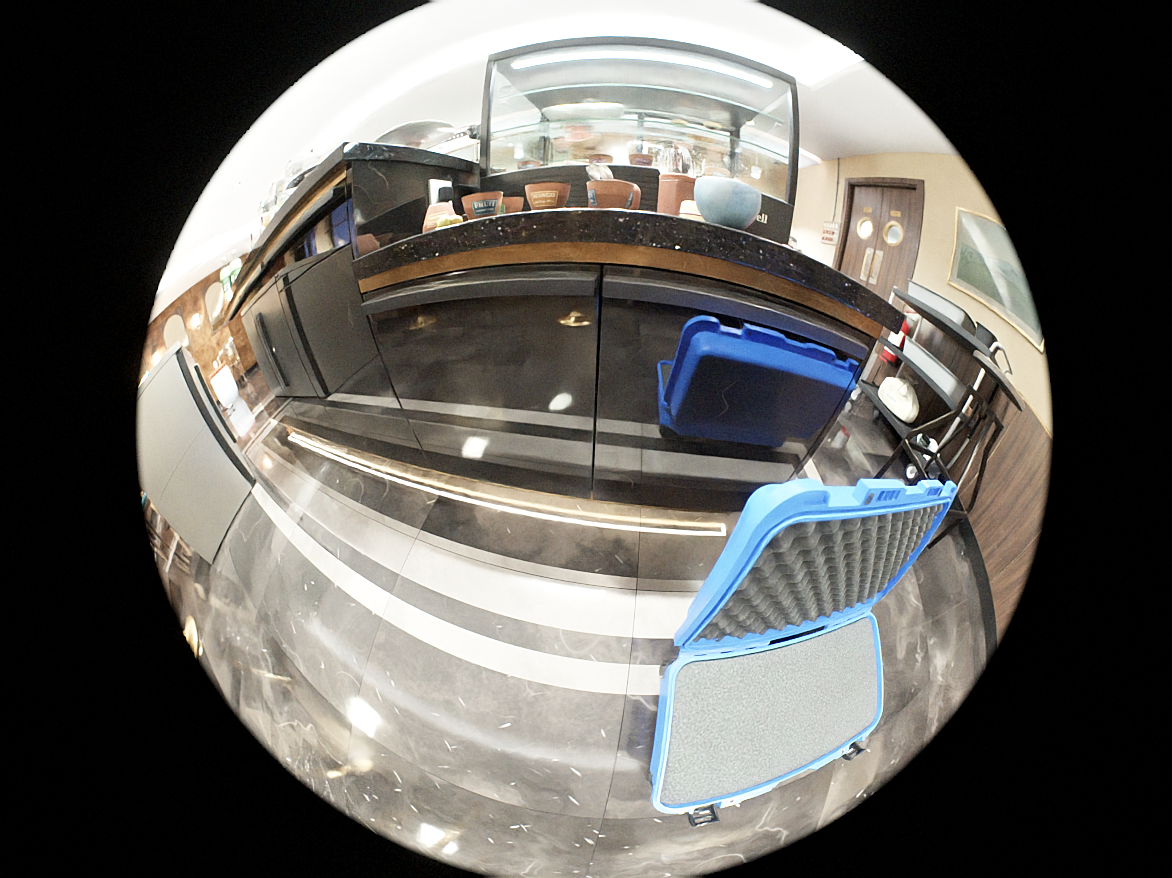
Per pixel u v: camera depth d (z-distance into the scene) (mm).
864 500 163
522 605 491
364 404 504
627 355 354
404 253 247
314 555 443
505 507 686
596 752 238
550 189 276
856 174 748
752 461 454
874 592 253
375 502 640
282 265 226
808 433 387
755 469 467
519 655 402
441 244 243
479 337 360
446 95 678
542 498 717
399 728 188
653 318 313
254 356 436
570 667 392
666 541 626
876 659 173
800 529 198
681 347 333
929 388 759
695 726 206
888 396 936
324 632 290
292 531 466
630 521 671
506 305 323
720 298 253
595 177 342
